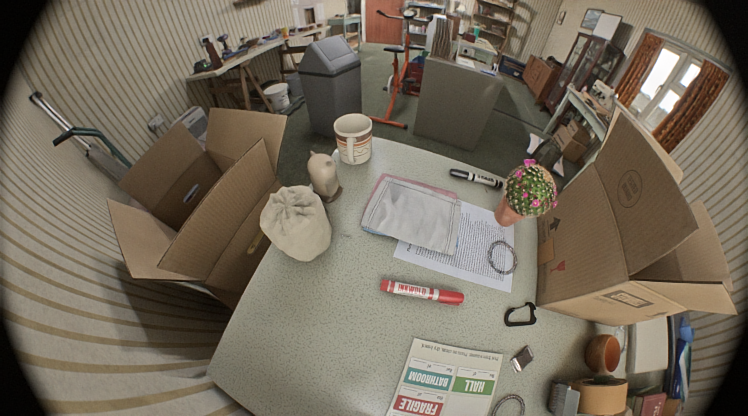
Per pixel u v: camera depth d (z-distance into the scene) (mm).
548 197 246
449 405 189
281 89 1817
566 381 159
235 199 307
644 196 98
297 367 224
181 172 442
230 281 360
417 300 288
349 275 309
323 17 2426
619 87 942
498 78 1022
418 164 447
